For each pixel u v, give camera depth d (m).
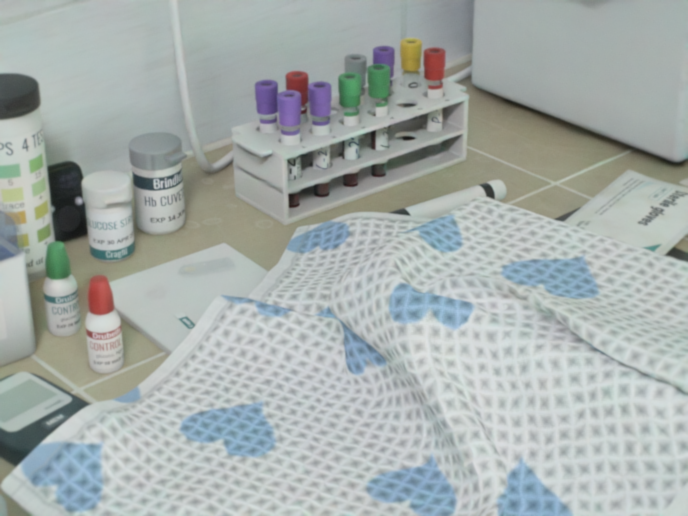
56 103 1.051
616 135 1.125
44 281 0.971
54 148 1.063
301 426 0.815
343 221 1.006
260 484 0.770
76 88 1.058
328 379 0.857
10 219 0.945
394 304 0.783
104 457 0.779
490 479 0.737
